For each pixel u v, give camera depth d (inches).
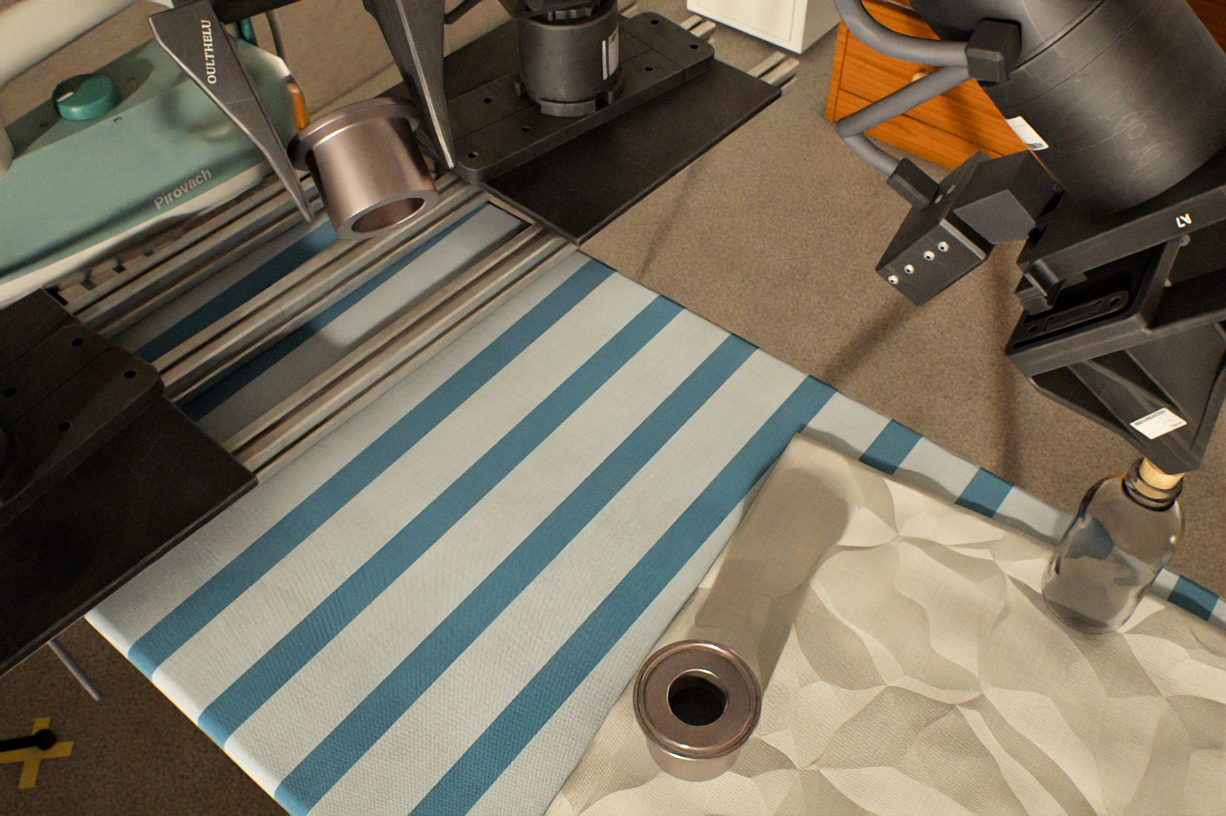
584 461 21.39
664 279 74.14
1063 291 14.18
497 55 28.91
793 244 76.33
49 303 22.93
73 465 20.02
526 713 18.00
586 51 25.36
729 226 77.64
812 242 76.44
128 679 55.31
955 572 19.60
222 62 14.22
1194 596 19.30
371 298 24.44
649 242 76.61
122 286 23.76
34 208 24.24
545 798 17.08
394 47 16.29
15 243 24.29
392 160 15.01
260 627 19.08
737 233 77.14
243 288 24.69
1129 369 13.69
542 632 18.96
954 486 20.91
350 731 17.82
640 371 22.92
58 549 18.93
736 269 74.71
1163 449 14.80
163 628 19.09
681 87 27.86
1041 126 12.69
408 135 15.42
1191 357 13.30
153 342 23.62
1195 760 17.32
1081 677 18.27
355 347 23.46
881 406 66.60
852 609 19.11
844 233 77.03
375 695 18.23
